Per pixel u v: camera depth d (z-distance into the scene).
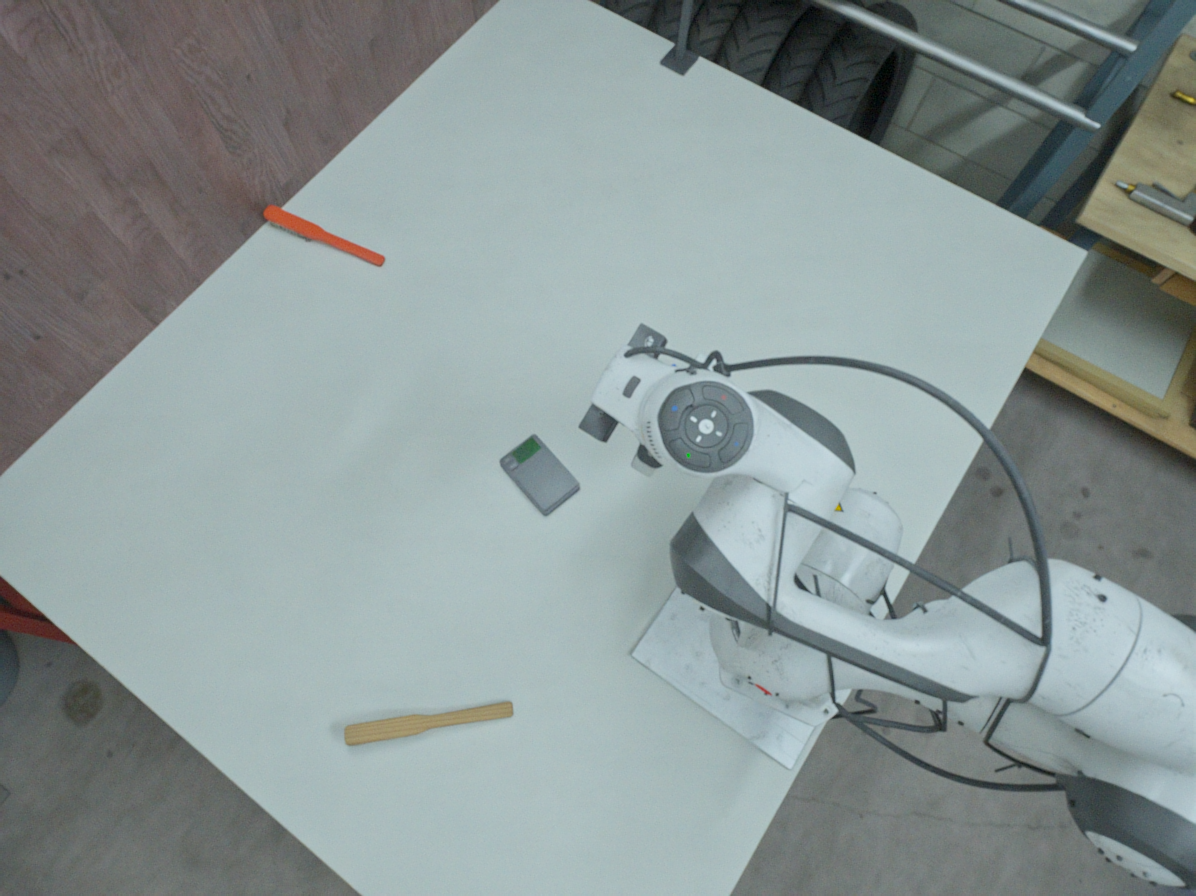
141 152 1.173
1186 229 1.508
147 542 1.241
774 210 1.483
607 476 1.281
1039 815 1.797
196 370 1.357
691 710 1.143
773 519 0.602
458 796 1.100
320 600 1.205
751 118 1.569
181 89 1.170
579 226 1.470
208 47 1.169
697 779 1.108
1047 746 0.707
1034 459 2.128
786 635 0.616
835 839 1.779
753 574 0.606
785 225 1.470
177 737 1.865
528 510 1.259
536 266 1.436
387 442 1.305
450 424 1.317
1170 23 1.322
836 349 1.369
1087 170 2.006
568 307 1.403
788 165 1.524
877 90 2.224
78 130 1.073
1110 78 1.605
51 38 0.979
